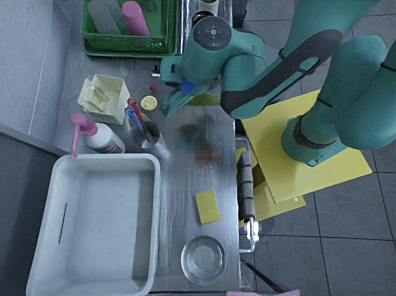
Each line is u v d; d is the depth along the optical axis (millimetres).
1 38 692
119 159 685
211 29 474
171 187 804
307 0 368
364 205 1615
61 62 942
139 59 942
